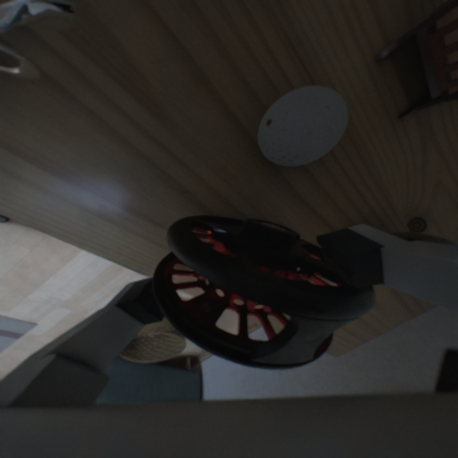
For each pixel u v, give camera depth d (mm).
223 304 61
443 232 174
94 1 67
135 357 781
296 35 83
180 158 99
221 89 87
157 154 96
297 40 84
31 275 646
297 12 79
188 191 109
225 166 106
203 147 99
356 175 125
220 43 79
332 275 56
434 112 113
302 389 684
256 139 102
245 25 78
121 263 126
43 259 625
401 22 87
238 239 63
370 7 83
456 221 169
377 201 140
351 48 89
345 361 669
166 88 84
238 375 883
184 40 77
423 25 77
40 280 663
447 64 82
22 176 90
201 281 71
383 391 556
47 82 76
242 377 863
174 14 73
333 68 92
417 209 152
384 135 114
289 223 135
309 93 65
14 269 623
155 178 102
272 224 75
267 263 59
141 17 71
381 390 560
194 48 79
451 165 136
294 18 80
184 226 62
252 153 105
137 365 819
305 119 66
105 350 54
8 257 599
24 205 97
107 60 76
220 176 108
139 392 737
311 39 84
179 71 81
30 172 90
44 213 101
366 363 629
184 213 116
